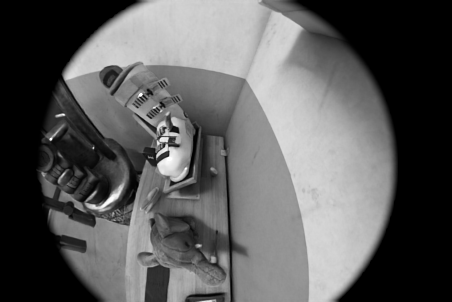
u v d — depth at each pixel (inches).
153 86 8.39
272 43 7.59
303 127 5.67
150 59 11.31
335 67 2.92
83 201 11.15
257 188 10.66
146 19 6.27
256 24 7.92
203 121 23.48
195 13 6.84
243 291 9.14
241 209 13.89
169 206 16.02
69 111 7.16
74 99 11.85
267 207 8.67
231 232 16.48
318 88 4.27
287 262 5.26
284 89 7.11
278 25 5.95
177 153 10.68
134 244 11.89
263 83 10.15
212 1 5.60
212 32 9.17
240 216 13.92
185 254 7.25
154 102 10.07
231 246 15.60
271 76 8.63
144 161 38.75
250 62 12.75
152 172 18.02
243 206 13.40
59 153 6.95
